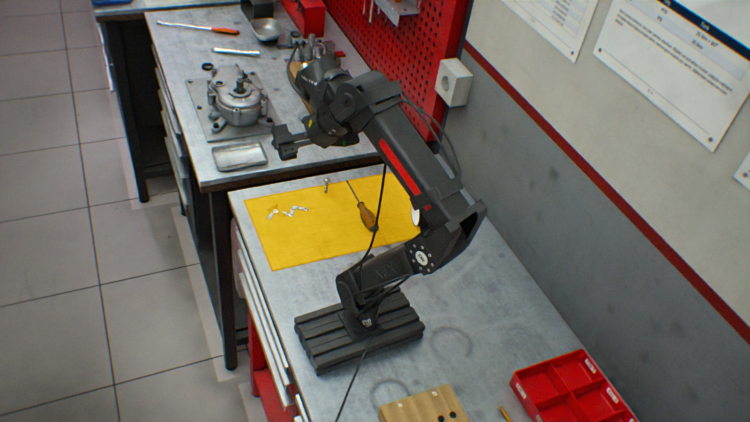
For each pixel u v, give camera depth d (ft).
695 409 3.499
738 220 3.020
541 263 4.594
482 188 5.154
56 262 7.919
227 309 6.324
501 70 4.587
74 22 12.256
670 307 3.527
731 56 2.876
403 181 2.984
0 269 7.739
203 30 6.702
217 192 5.234
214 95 5.491
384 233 4.862
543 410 3.876
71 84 10.750
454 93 5.004
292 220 4.850
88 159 9.397
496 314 4.406
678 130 3.243
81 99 10.462
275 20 6.773
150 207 8.812
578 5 3.719
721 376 3.290
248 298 5.262
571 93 3.942
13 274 7.707
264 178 5.210
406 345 4.130
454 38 4.994
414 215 5.008
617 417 3.867
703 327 3.339
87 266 7.929
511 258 4.825
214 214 5.387
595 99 3.757
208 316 7.587
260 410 6.777
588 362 4.078
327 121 3.198
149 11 6.966
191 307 7.655
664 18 3.175
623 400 4.008
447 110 5.439
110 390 6.744
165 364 7.049
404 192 5.241
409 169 2.915
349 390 3.776
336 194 5.126
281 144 3.417
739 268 3.066
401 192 5.237
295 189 5.121
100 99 10.521
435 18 5.093
